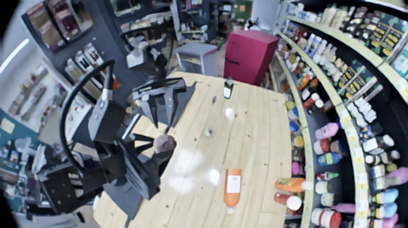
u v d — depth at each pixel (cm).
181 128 58.1
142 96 21.0
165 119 58.7
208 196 38.1
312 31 67.2
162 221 29.8
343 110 25.2
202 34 247.4
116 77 108.5
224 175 43.6
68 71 37.3
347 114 22.7
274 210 31.5
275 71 141.0
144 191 9.2
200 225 30.1
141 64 14.0
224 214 33.1
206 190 39.7
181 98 68.2
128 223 25.1
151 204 34.1
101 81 83.2
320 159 36.4
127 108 141.1
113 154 8.6
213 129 57.5
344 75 24.9
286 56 107.8
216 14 237.7
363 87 14.3
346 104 25.7
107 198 30.5
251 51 86.5
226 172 41.4
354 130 17.9
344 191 21.8
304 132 53.3
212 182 41.8
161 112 61.8
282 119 60.1
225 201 33.9
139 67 14.9
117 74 108.5
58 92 86.6
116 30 78.3
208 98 71.0
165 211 33.0
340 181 27.4
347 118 22.5
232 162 47.0
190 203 36.1
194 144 52.7
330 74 37.4
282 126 57.2
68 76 40.8
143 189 9.2
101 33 59.8
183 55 101.7
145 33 120.8
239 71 116.4
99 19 47.1
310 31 68.8
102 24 54.5
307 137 49.4
